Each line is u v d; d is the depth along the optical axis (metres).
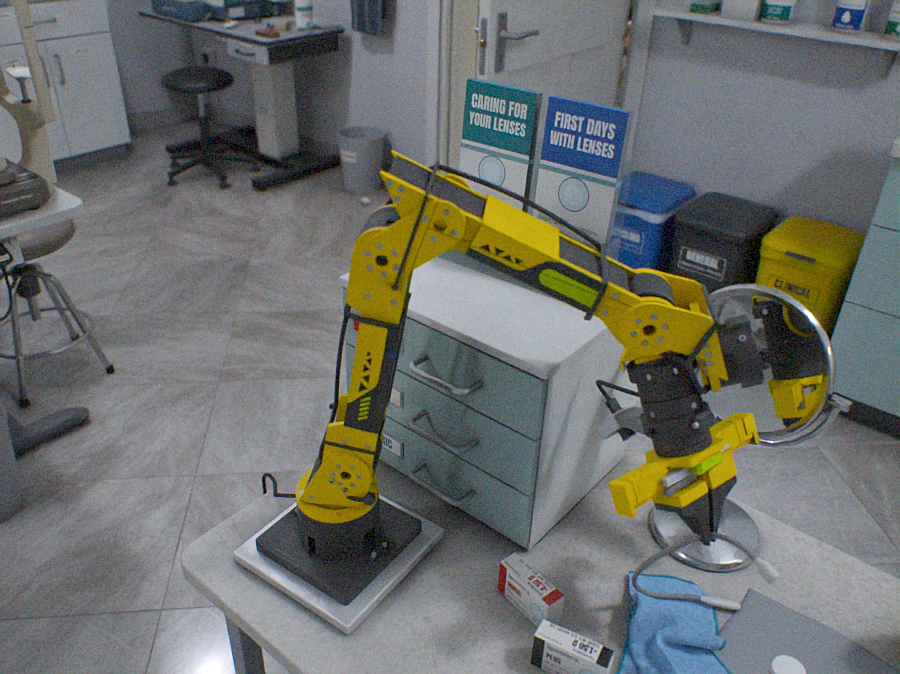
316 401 2.464
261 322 2.864
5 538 1.944
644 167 3.159
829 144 2.675
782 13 2.492
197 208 3.748
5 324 2.802
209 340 2.750
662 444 0.752
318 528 0.866
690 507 0.746
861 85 2.542
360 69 3.969
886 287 2.185
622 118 0.833
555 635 0.793
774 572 0.722
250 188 3.987
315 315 2.918
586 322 0.877
